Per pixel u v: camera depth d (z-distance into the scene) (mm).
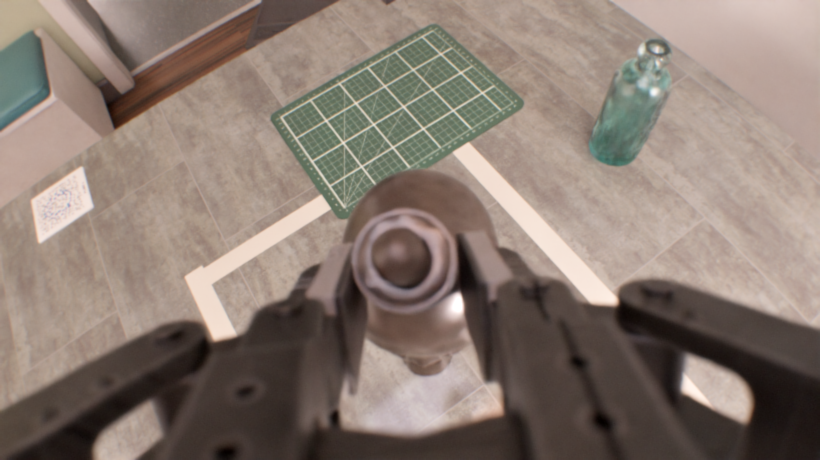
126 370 59
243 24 1836
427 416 453
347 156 599
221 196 601
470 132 591
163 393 65
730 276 472
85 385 56
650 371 66
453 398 457
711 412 67
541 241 517
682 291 67
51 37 1434
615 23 649
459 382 463
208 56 1778
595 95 596
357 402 467
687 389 430
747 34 685
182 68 1769
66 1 1398
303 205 578
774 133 539
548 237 518
